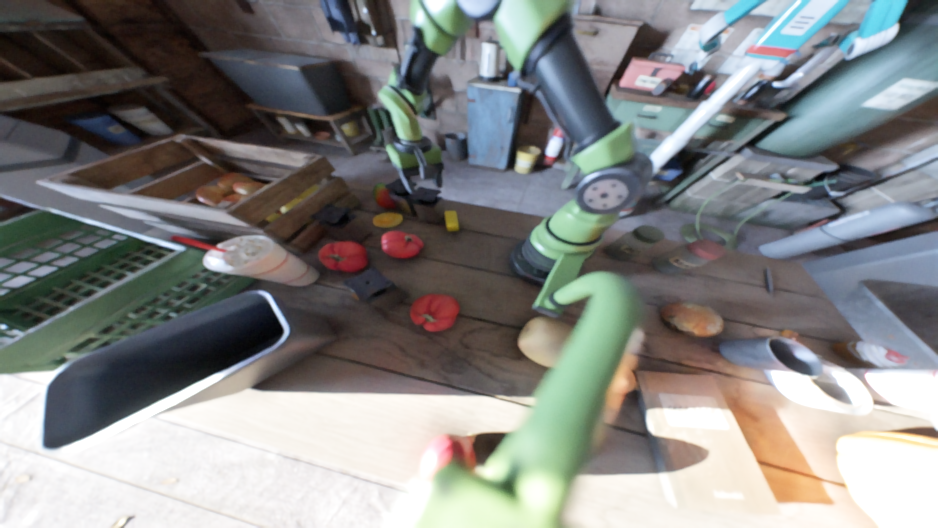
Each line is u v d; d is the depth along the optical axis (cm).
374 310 39.5
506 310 41.2
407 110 28.3
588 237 30.0
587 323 9.7
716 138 135.5
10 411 79.4
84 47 139.6
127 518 65.9
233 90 217.6
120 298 27.5
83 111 152.0
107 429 18.7
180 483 71.0
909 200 147.6
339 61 171.5
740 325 42.5
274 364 28.6
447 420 30.0
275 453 77.1
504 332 38.5
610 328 8.8
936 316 83.0
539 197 190.9
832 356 39.7
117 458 73.7
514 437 7.2
